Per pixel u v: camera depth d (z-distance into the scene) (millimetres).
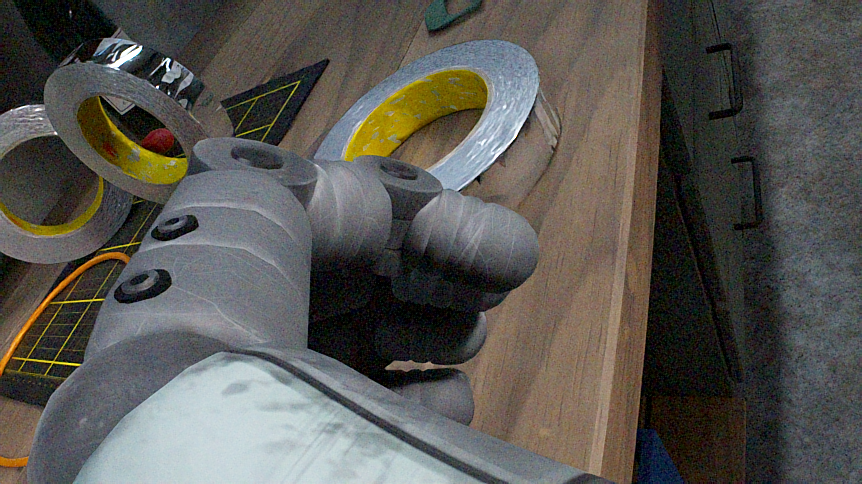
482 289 77
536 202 228
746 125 1282
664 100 459
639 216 215
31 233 408
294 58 496
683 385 838
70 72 314
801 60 1313
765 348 958
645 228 221
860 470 769
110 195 434
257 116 441
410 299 95
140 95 317
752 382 935
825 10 1371
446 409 106
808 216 1064
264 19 644
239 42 636
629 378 184
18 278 533
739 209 944
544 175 236
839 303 934
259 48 576
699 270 623
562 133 247
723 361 754
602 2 298
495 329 199
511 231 74
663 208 554
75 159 666
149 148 485
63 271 460
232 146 63
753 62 1392
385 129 299
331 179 66
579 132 242
